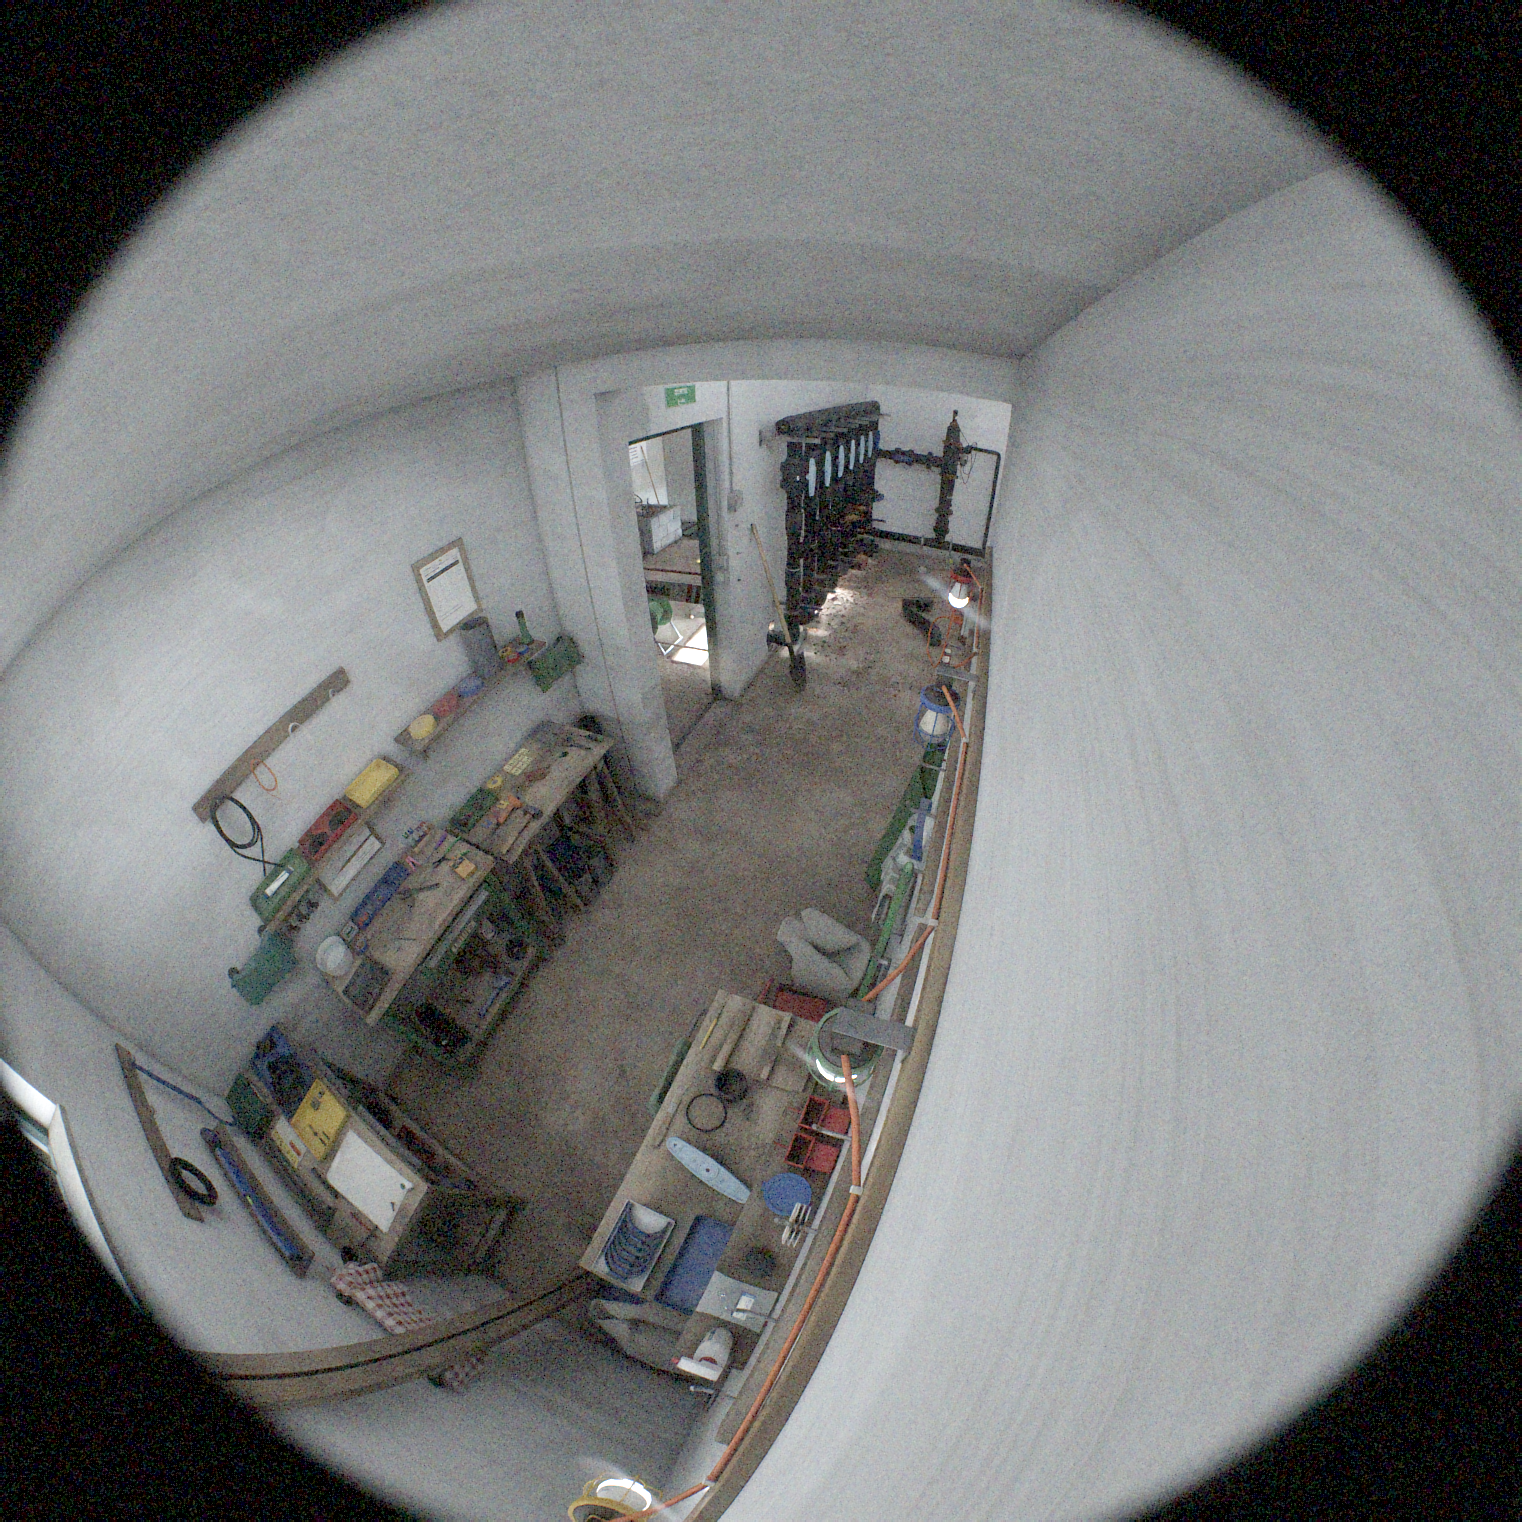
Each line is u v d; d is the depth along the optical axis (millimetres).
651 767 3032
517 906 2360
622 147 90
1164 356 155
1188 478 149
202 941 898
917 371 1258
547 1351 807
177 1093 576
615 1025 2172
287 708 1207
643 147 93
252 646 1021
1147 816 165
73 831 404
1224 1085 71
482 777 2250
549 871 2309
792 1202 793
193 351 72
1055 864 269
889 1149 377
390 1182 890
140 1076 432
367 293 155
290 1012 1260
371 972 1411
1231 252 65
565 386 1626
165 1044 646
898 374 1285
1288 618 87
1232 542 117
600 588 2279
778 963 2439
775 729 3753
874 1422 94
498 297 294
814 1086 1318
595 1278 1194
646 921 2604
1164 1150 80
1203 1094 77
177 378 82
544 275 264
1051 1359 57
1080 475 355
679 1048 1431
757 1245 764
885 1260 250
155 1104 418
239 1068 960
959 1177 215
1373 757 53
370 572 1399
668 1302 815
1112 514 261
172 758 788
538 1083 1920
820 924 2327
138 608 572
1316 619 74
